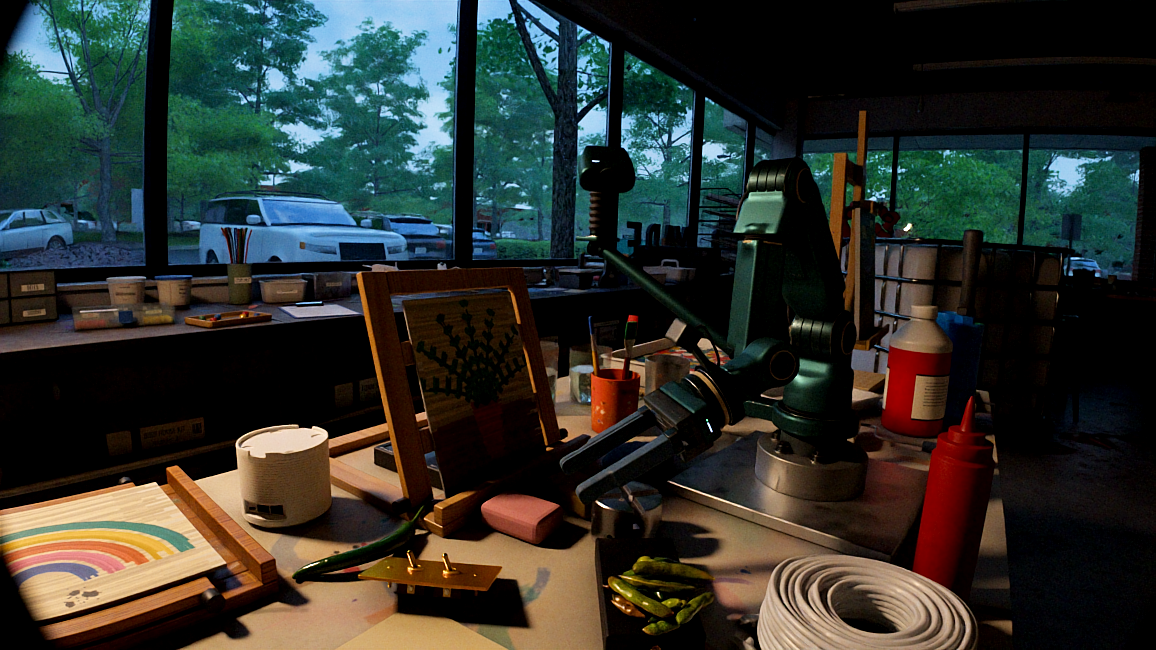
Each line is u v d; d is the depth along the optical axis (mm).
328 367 2616
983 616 478
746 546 616
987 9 5796
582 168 885
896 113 7379
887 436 999
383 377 647
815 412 713
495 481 680
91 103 19939
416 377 2435
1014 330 3121
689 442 536
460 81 3250
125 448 1480
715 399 539
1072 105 6174
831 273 666
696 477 760
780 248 603
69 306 1730
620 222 35335
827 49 5761
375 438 882
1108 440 3158
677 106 9817
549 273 3552
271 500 588
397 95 35028
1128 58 4257
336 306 2128
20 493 1147
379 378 649
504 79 38667
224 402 2031
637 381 963
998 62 4912
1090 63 4471
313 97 26152
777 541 628
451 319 747
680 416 525
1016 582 1738
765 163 621
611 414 951
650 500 615
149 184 1971
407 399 667
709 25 5746
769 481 733
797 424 715
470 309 780
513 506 630
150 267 2012
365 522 632
